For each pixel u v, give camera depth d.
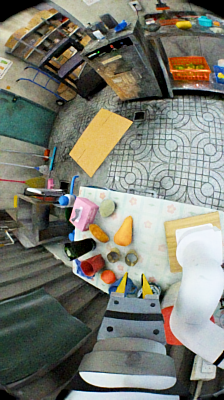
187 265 0.199
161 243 0.448
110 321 0.092
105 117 1.518
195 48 0.479
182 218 0.407
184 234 0.358
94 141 1.608
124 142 1.394
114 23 0.317
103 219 0.574
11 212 1.652
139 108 1.280
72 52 1.376
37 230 0.900
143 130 1.273
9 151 1.575
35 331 0.213
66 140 1.925
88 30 0.355
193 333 0.121
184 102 1.007
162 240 0.446
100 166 1.564
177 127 1.086
